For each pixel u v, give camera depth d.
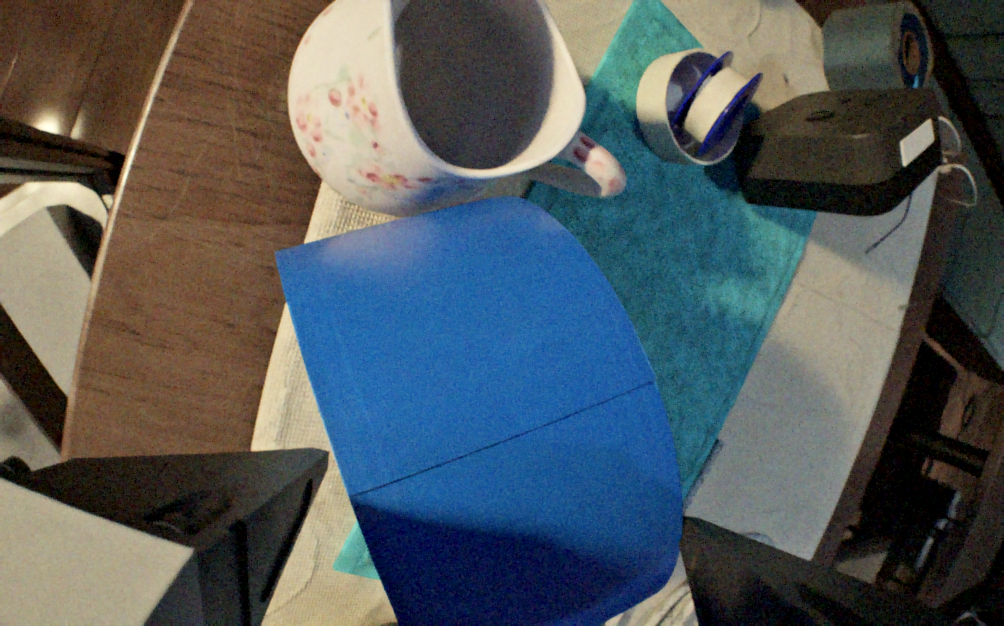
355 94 0.139
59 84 0.662
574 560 0.110
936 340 2.310
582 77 0.239
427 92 0.203
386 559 0.095
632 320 0.280
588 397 0.110
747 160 0.272
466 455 0.102
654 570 0.124
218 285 0.191
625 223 0.264
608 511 0.111
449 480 0.100
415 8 0.188
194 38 0.165
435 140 0.209
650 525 0.116
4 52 0.606
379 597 0.253
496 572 0.103
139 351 0.182
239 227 0.190
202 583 0.058
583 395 0.110
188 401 0.194
